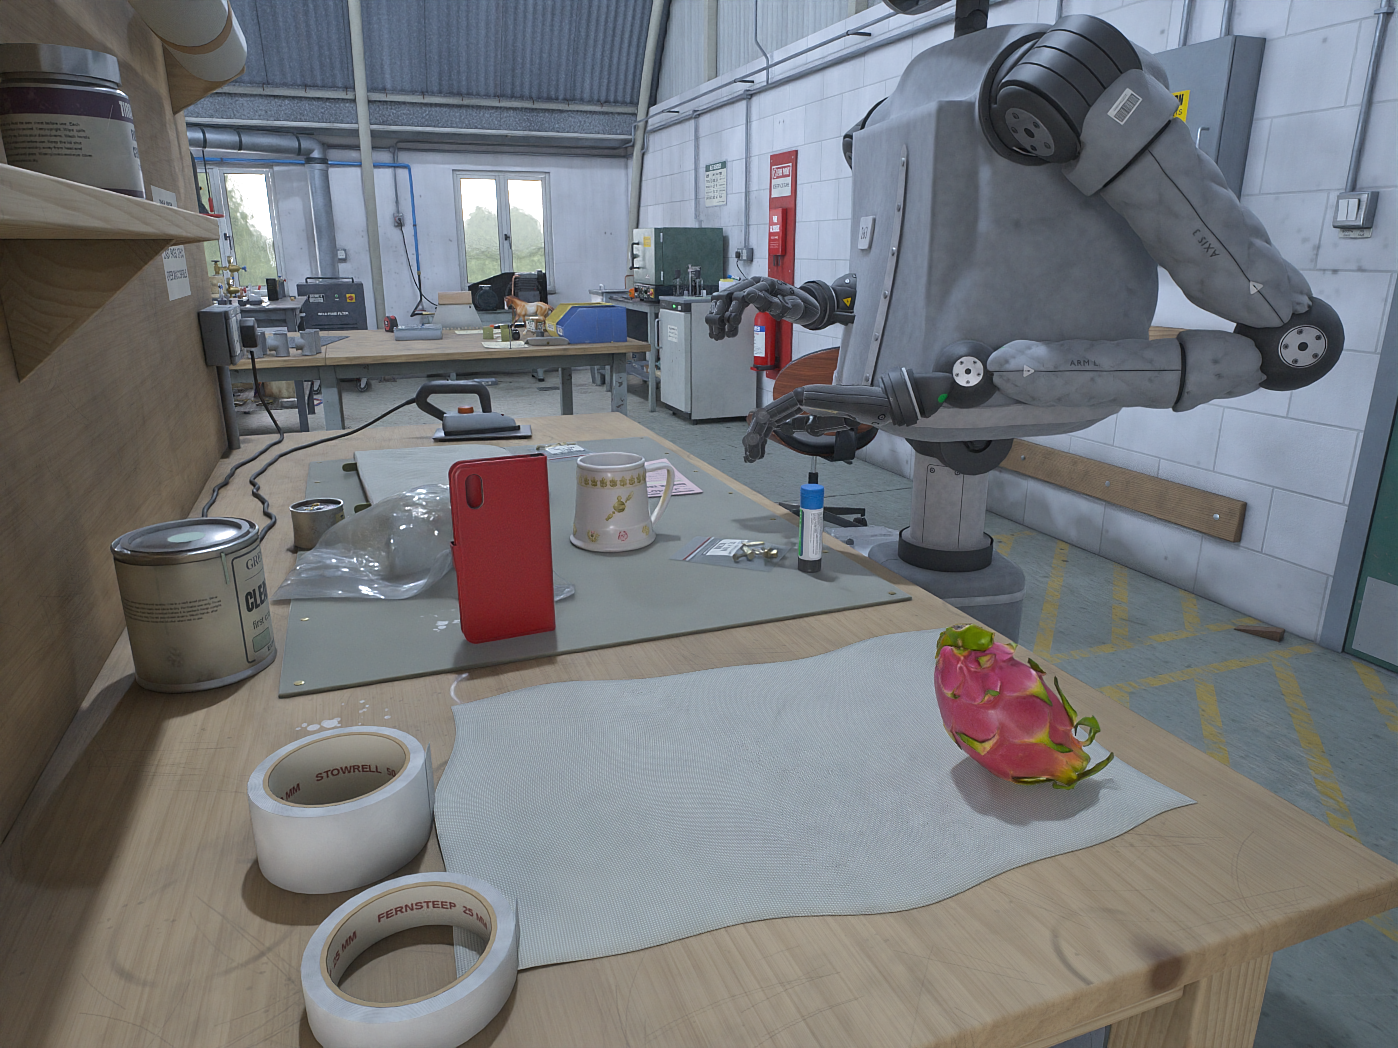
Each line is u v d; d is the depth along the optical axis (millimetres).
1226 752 2229
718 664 778
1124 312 1002
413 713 697
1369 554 2662
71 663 698
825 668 768
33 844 544
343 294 7576
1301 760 2193
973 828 556
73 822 565
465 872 517
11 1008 427
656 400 7411
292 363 2877
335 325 7618
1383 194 2523
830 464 5205
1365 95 2515
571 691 729
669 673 761
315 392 7754
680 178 7583
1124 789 595
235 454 1579
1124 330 1006
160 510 1055
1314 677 2616
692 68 7360
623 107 8136
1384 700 2482
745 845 540
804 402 986
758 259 6332
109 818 569
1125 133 822
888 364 1089
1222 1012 557
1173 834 551
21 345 647
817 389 978
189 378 1336
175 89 1439
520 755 637
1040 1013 428
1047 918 482
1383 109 2501
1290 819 565
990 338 981
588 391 7888
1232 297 850
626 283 9017
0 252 629
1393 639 2622
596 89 8013
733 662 781
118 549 724
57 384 737
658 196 8142
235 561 730
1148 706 2453
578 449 1560
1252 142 2864
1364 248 2584
